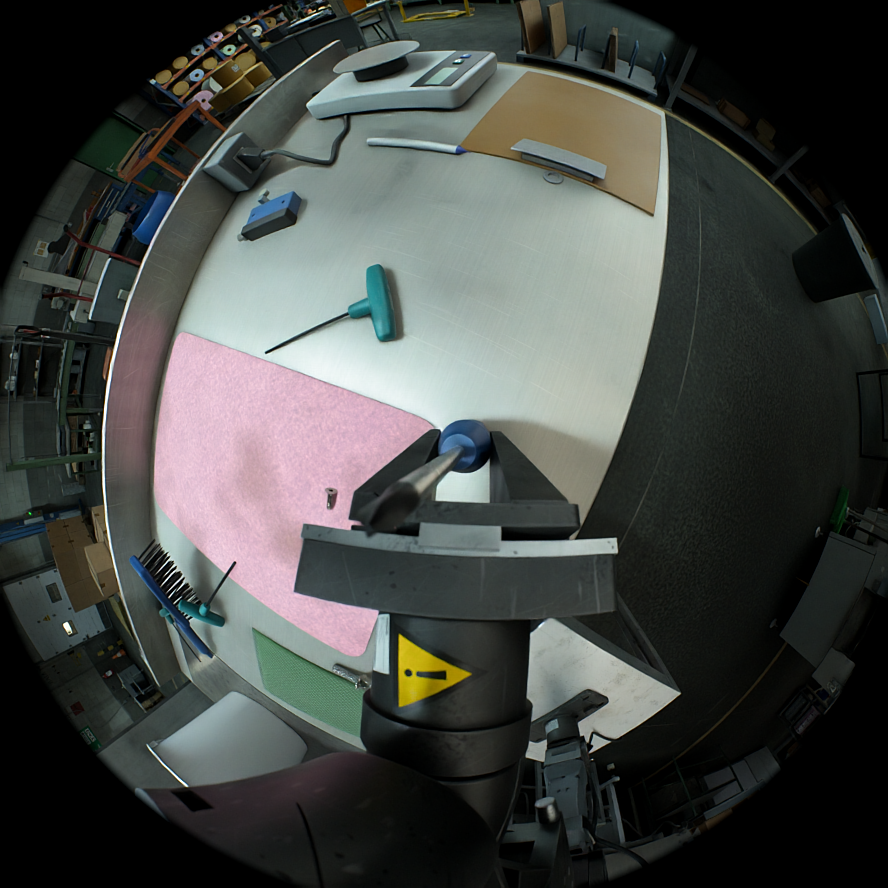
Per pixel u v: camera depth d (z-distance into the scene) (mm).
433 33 849
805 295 663
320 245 249
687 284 890
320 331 254
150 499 332
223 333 277
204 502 293
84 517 1927
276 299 261
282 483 266
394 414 243
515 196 215
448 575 75
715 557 934
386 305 224
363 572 76
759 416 855
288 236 256
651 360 959
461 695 59
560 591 71
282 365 263
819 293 540
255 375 265
